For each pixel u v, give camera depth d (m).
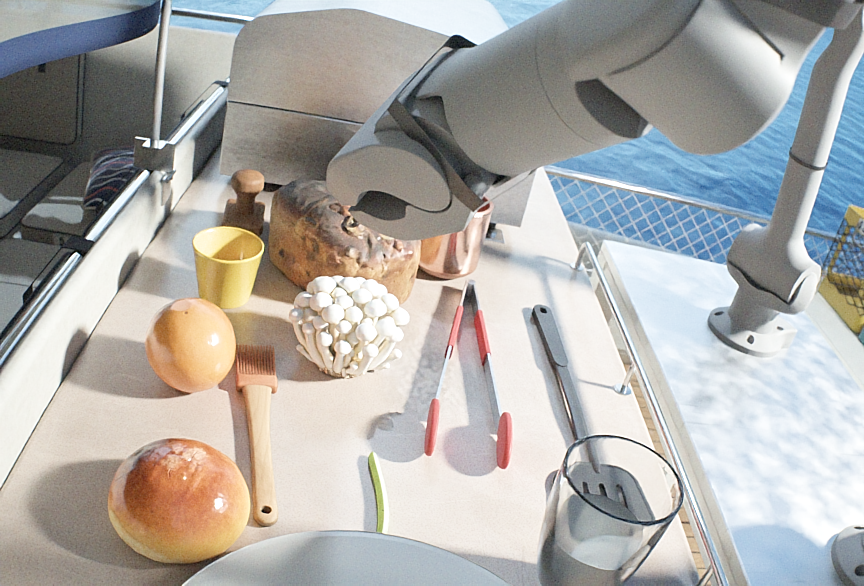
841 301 2.112
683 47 0.230
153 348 0.565
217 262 0.684
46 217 1.628
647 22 0.227
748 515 0.622
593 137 0.292
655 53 0.233
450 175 0.349
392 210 0.420
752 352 0.882
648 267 1.045
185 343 0.559
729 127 0.255
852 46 0.687
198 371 0.567
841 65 0.705
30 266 1.430
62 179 1.826
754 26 0.236
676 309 0.949
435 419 0.598
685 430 0.726
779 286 0.844
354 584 0.466
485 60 0.313
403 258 0.753
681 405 0.757
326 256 0.732
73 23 0.539
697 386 0.796
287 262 0.785
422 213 0.386
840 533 0.604
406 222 0.403
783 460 0.705
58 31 0.527
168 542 0.433
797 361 0.899
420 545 0.494
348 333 0.652
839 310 2.115
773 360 0.887
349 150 0.383
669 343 0.867
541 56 0.281
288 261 0.784
